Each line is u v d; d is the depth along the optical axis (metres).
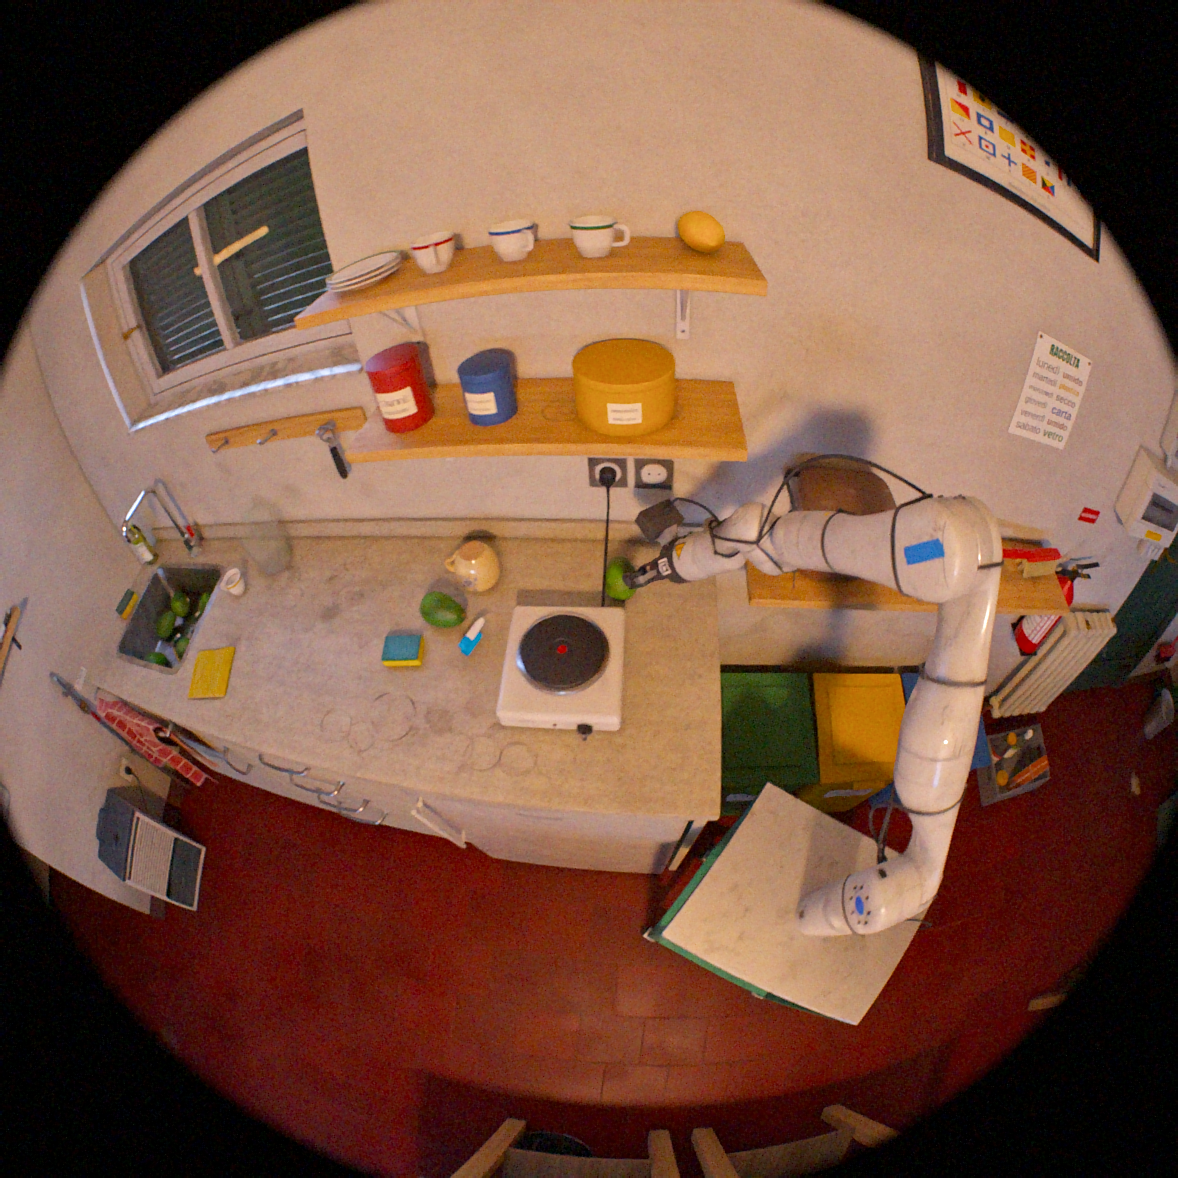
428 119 0.485
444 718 0.929
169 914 1.263
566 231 0.656
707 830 1.585
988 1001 0.867
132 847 1.068
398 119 0.477
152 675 1.007
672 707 0.916
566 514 1.139
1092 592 1.072
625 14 0.312
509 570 1.136
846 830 0.789
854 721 1.325
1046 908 1.039
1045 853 1.214
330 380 0.894
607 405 0.712
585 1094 0.993
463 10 0.290
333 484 1.123
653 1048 1.108
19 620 0.772
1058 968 0.770
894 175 0.464
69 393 0.814
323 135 0.473
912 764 0.423
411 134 0.505
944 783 0.399
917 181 0.455
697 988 1.240
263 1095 0.725
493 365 0.734
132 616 1.144
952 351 0.686
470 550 1.063
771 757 1.292
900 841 1.448
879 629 1.347
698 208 0.601
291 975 1.222
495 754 0.881
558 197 0.609
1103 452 0.700
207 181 0.542
